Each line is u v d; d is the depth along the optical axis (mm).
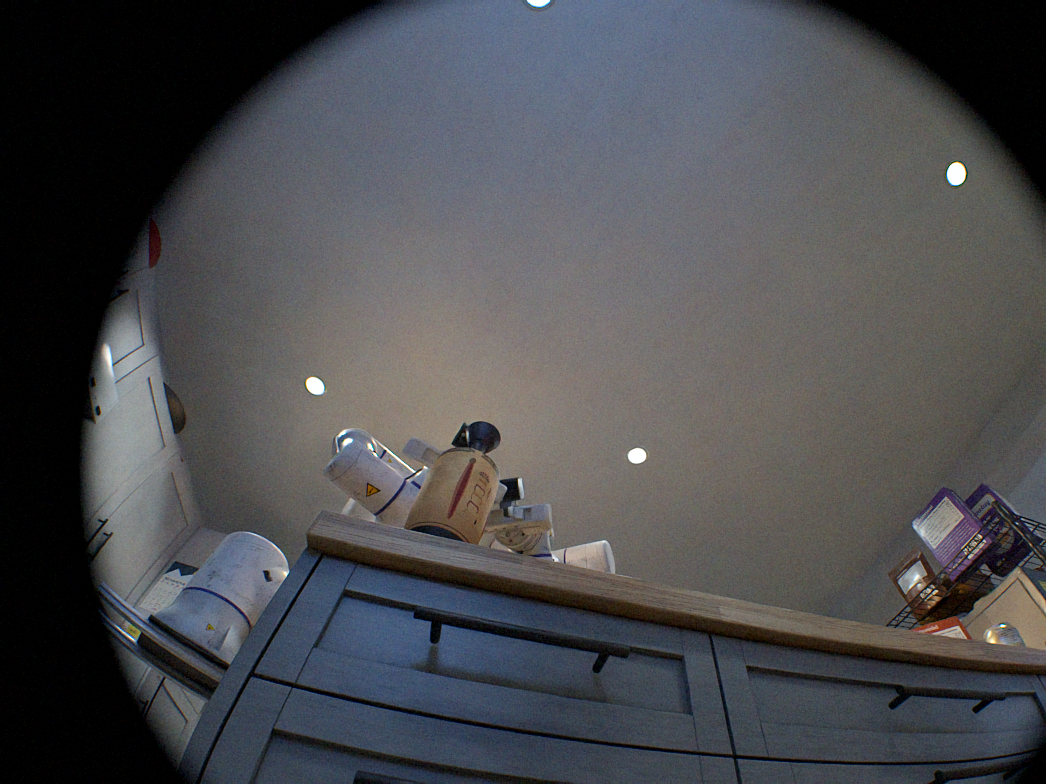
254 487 2448
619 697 435
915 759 452
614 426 2221
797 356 2009
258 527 2630
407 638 418
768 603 3009
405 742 338
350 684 359
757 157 1557
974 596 1438
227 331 1917
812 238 1718
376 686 366
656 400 2139
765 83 1413
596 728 396
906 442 2268
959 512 1428
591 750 378
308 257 1748
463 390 2110
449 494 621
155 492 1757
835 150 1529
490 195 1639
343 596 430
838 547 2707
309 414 2178
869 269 1779
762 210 1665
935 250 1719
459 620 395
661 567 2802
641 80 1421
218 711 303
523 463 2350
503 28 1318
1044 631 992
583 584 501
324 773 306
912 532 2538
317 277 1797
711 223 1697
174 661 727
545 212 1677
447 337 1962
